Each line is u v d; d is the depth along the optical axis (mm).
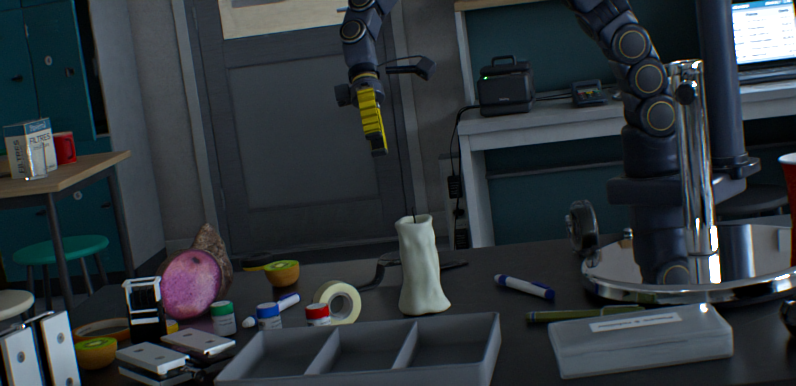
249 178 5573
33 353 1235
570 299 1430
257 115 5513
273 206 5582
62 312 1279
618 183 1797
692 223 1416
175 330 1525
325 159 5507
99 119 5544
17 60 5063
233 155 5550
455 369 1139
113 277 5235
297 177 5541
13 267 5241
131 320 1473
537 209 3848
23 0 5010
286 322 1506
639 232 1719
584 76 3750
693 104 1387
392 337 1322
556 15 3727
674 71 1388
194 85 5498
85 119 4957
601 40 1756
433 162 5424
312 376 1167
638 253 1475
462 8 3581
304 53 5417
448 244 5252
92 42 5481
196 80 5500
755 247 1421
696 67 1380
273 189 5567
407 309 1456
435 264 1454
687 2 3664
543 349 1258
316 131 5489
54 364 1263
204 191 5584
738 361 1133
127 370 1332
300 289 1666
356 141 5472
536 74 3770
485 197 3671
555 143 3801
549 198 3836
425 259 1442
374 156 1751
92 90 5523
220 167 5569
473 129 3210
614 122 3185
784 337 1180
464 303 1479
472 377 1138
